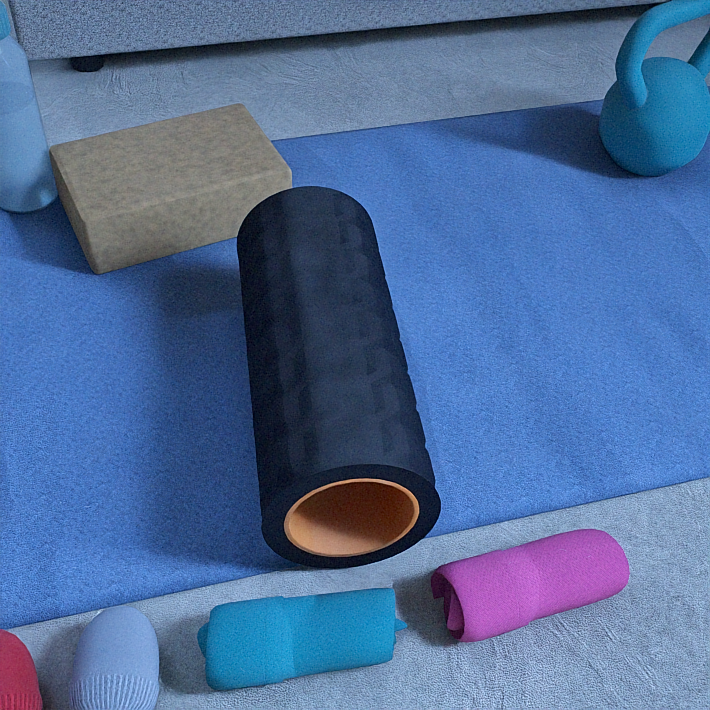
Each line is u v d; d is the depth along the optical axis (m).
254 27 1.276
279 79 1.308
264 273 0.849
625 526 0.826
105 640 0.687
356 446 0.698
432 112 1.264
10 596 0.754
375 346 0.784
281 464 0.709
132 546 0.789
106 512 0.811
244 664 0.689
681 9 1.036
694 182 1.166
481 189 1.142
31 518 0.804
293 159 1.171
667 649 0.748
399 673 0.727
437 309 0.996
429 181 1.149
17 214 1.081
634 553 0.807
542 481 0.848
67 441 0.862
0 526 0.798
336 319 0.788
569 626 0.759
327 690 0.716
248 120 1.093
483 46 1.389
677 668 0.737
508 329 0.979
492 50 1.382
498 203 1.124
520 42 1.401
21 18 1.192
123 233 0.989
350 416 0.719
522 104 1.285
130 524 0.804
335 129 1.229
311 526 0.774
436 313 0.992
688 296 1.023
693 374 0.944
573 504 0.836
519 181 1.155
